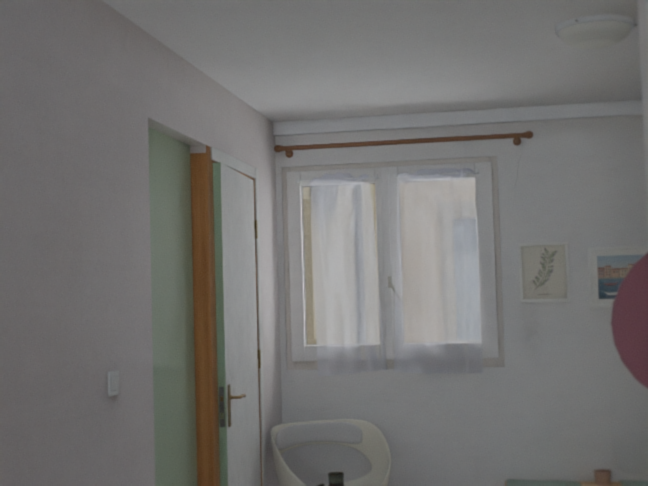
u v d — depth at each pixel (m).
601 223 5.608
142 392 3.676
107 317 3.381
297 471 5.856
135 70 3.728
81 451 3.138
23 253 2.810
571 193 5.645
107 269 3.396
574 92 5.301
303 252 5.925
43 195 2.945
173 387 4.242
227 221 4.759
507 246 5.696
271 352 5.685
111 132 3.476
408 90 5.124
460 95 5.294
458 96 5.320
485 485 5.658
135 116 3.710
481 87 5.100
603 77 4.941
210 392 4.522
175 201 4.358
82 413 3.156
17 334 2.758
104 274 3.370
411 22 3.832
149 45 3.888
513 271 5.683
